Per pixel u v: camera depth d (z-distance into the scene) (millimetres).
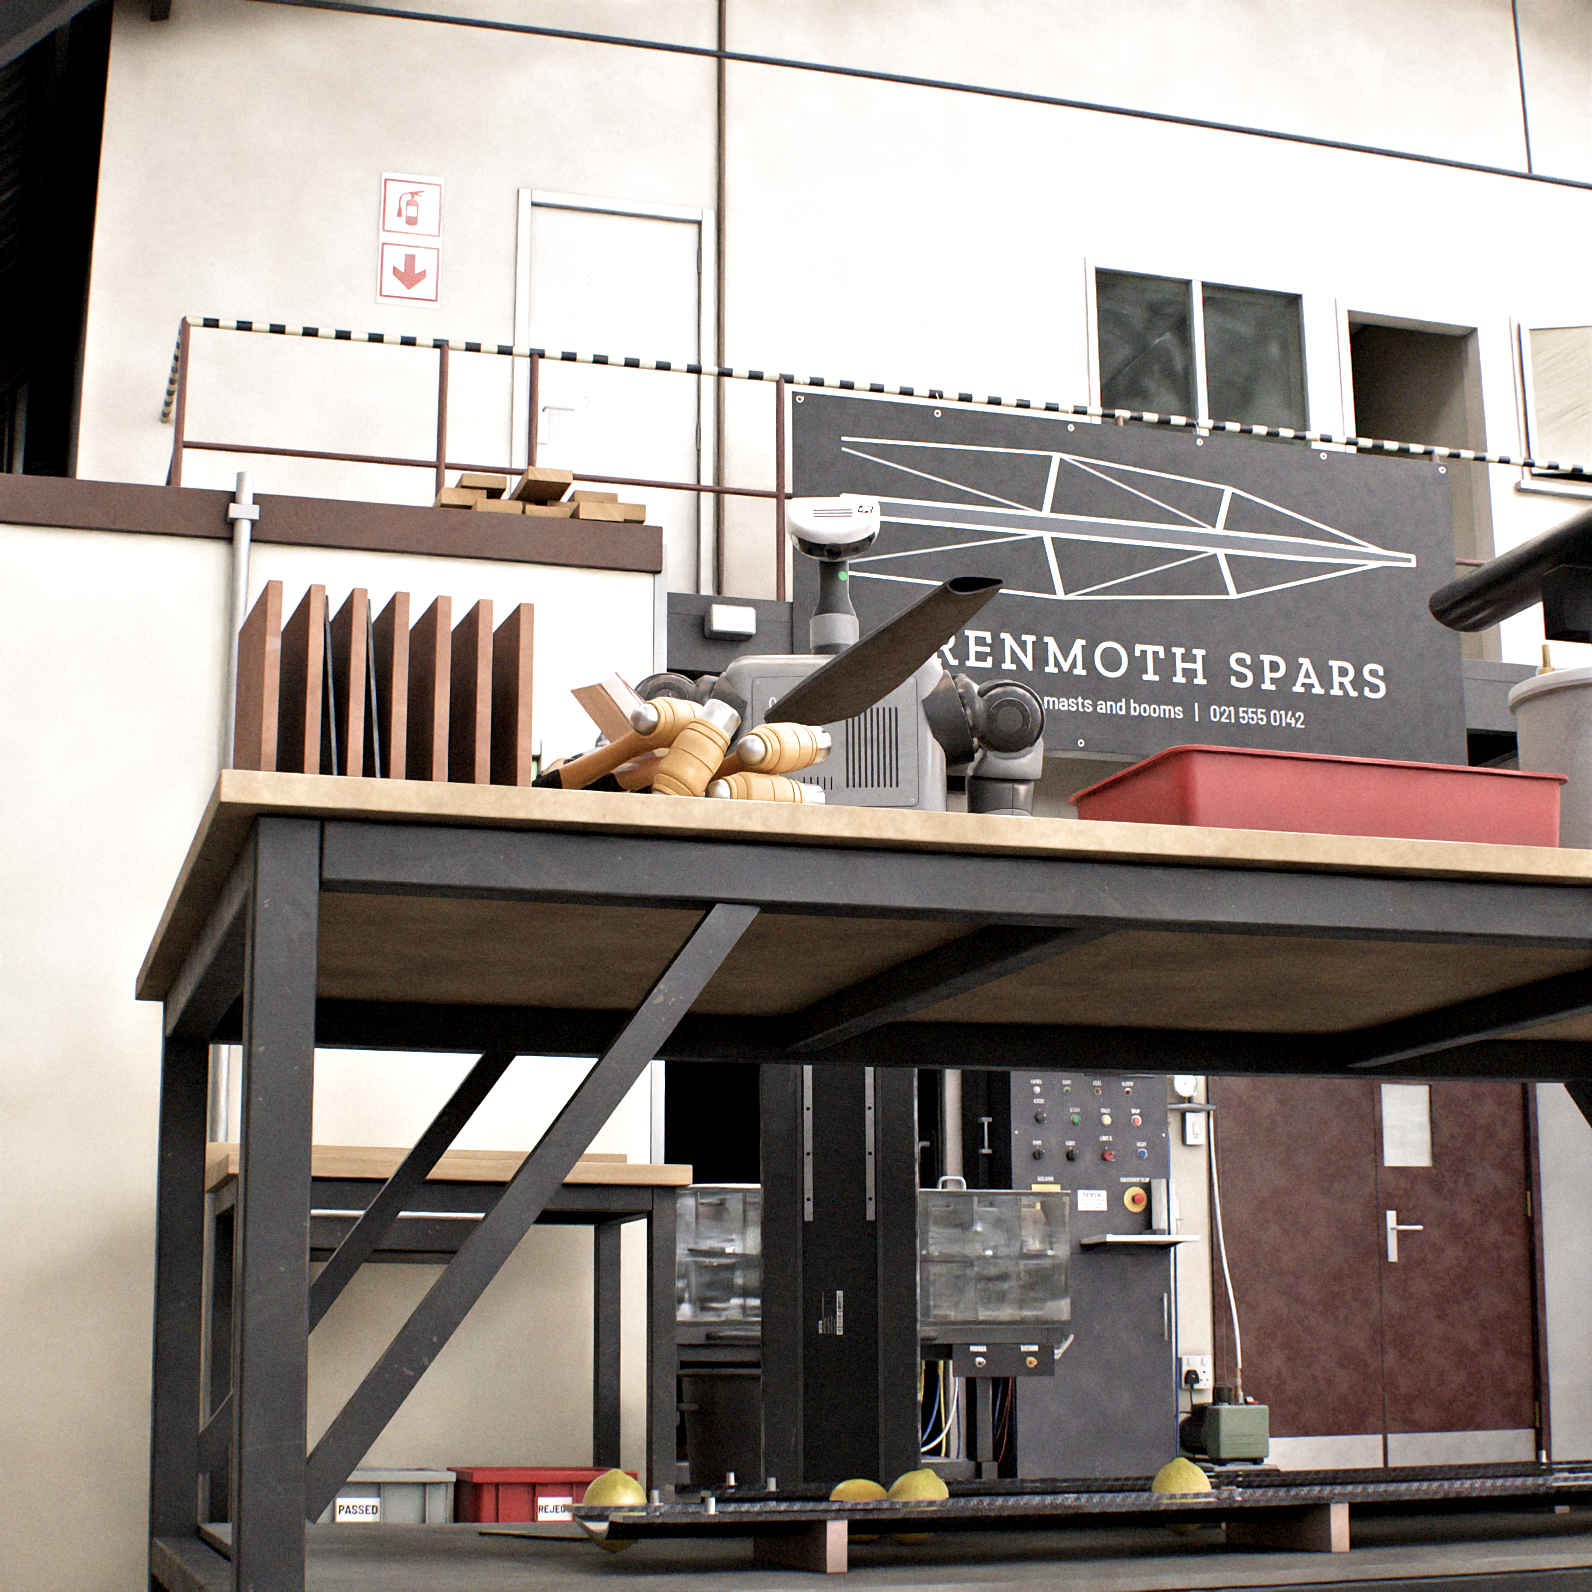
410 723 2220
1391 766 2321
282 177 10056
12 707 5214
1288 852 2232
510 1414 5212
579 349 10281
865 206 10742
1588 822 2517
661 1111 5425
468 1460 5170
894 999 2765
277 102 10113
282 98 10122
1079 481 9612
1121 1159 9805
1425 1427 10513
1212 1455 9635
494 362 10149
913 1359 3530
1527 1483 2581
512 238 10275
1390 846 2262
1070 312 10913
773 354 10489
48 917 5152
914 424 9470
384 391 9999
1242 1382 10328
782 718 2927
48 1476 4936
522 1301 5265
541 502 5747
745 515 10315
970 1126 9974
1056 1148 9741
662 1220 4802
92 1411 4985
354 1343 5154
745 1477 4826
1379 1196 10659
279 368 9900
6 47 8840
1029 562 9488
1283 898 2257
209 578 5381
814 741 2243
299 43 10188
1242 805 2269
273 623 2101
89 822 5213
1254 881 2252
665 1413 4731
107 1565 4933
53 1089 5088
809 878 2139
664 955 2699
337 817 2043
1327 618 9794
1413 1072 3372
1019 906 2186
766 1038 3137
